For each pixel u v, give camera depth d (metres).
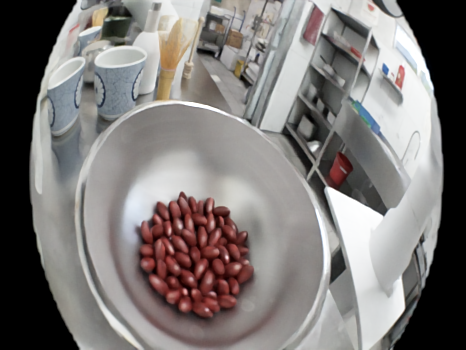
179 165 0.163
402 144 1.321
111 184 0.101
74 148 0.141
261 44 2.864
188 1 1.166
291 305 0.094
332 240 1.571
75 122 0.162
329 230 1.648
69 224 0.096
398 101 1.274
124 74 0.168
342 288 0.379
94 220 0.070
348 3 1.604
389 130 1.489
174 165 0.161
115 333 0.073
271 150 0.162
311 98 2.180
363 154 1.372
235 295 0.127
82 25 0.316
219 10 3.294
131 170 0.125
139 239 0.118
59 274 0.062
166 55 0.218
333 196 0.393
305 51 1.926
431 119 0.127
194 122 0.159
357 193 1.698
